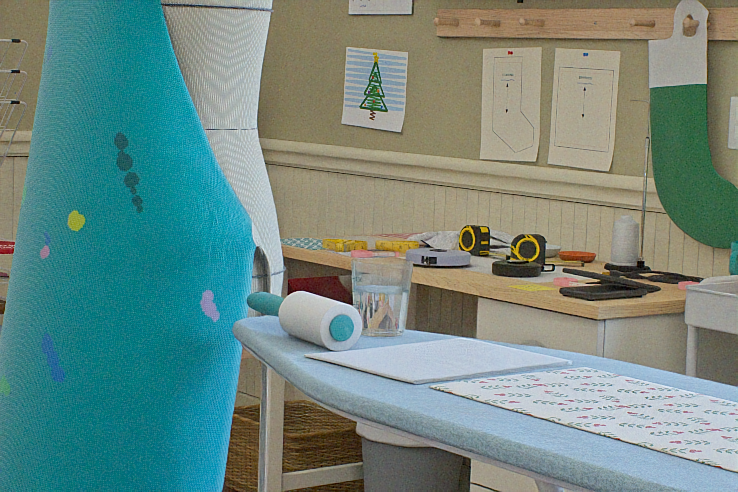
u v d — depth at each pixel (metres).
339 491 4.471
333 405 1.586
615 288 3.276
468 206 4.289
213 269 2.016
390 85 4.527
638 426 1.449
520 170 4.088
